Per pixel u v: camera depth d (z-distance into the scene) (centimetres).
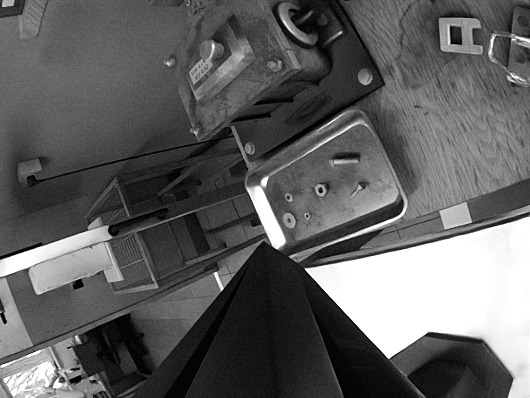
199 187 226.1
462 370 36.0
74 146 117.2
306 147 49.8
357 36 40.5
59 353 375.1
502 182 32.9
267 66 35.9
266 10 36.8
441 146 37.6
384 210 43.7
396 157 42.3
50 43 58.9
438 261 38.7
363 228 44.0
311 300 5.4
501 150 32.2
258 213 57.0
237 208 204.9
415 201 41.8
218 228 222.6
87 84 82.4
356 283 48.5
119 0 57.5
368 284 47.1
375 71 40.2
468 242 35.4
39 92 73.6
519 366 31.4
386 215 42.4
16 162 103.2
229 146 196.7
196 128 48.0
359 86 42.4
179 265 197.2
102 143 128.0
